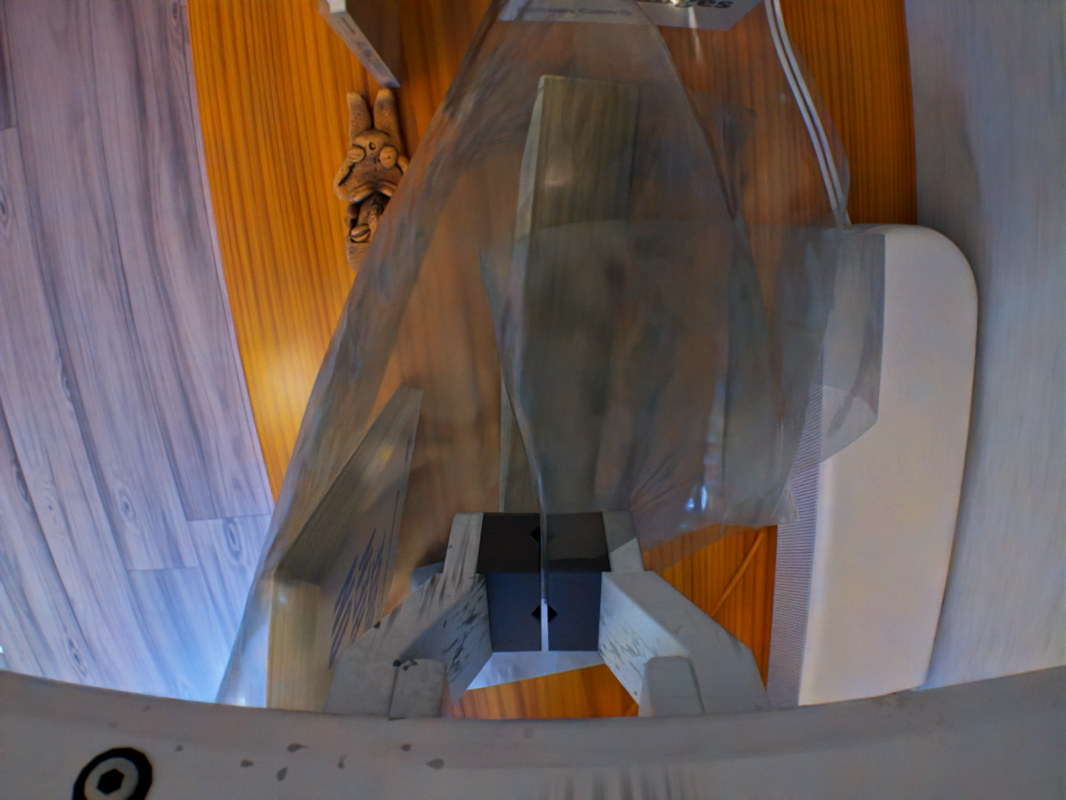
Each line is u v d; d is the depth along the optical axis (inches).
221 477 45.14
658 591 3.25
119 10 36.02
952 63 10.99
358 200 12.30
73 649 49.06
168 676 49.93
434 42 12.03
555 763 2.02
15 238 39.66
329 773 1.97
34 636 48.66
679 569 15.40
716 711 2.51
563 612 3.61
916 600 12.88
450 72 12.21
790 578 14.00
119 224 39.95
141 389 43.12
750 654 2.78
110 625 48.41
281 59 11.96
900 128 12.76
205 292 41.53
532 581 3.50
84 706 2.15
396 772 1.99
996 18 9.45
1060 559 9.72
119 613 48.10
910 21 11.98
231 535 46.42
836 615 12.85
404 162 12.17
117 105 37.78
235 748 2.04
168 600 47.84
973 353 11.41
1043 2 8.31
